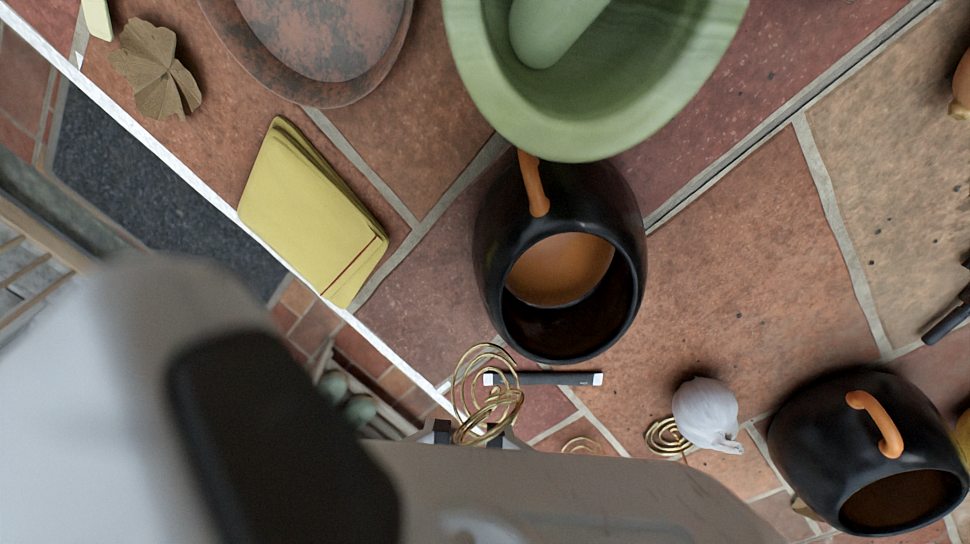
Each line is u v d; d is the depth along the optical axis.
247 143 0.240
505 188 0.208
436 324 0.303
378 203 0.254
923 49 0.189
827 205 0.233
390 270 0.282
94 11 0.200
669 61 0.118
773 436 0.312
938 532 0.391
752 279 0.261
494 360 0.318
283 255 0.264
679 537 0.108
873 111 0.204
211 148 0.244
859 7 0.183
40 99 0.896
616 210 0.185
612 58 0.153
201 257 1.082
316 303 1.144
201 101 0.229
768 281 0.261
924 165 0.216
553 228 0.181
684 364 0.304
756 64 0.198
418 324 0.304
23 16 0.213
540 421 0.352
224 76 0.221
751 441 0.343
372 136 0.232
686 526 0.109
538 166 0.200
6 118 0.926
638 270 0.190
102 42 0.217
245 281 1.113
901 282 0.253
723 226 0.243
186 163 0.250
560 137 0.127
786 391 0.310
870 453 0.255
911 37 0.187
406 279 0.283
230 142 0.241
